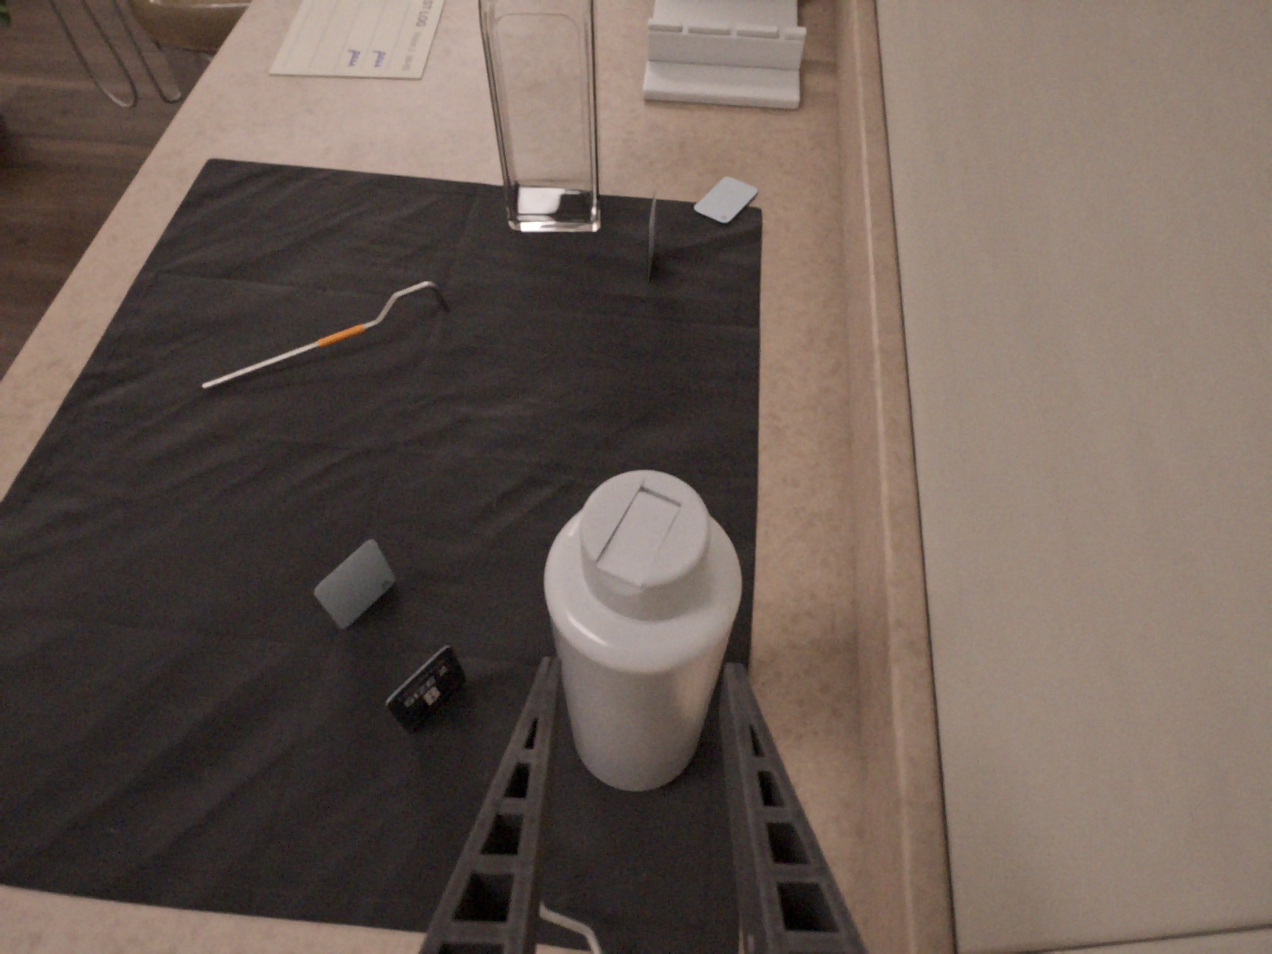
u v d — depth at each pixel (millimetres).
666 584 180
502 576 366
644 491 194
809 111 548
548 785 153
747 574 367
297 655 345
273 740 327
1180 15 178
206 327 441
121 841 306
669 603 190
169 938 291
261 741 326
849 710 336
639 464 397
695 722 259
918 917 252
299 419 409
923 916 253
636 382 424
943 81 359
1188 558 158
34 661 343
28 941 289
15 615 353
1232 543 146
